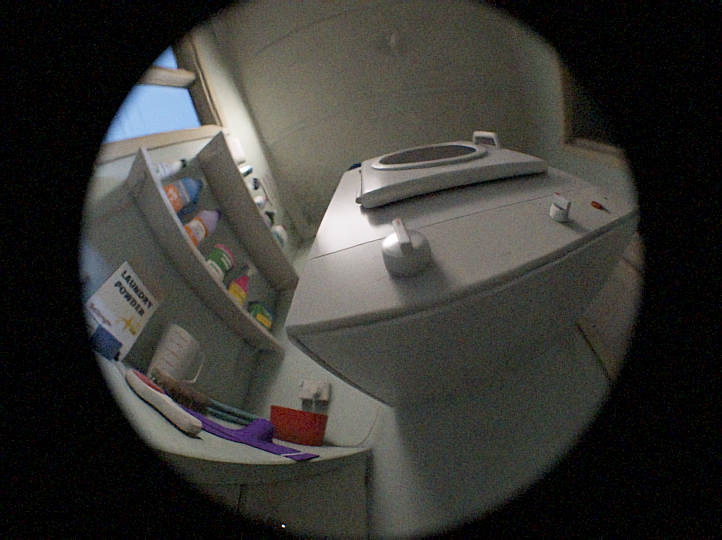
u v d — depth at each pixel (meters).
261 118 1.021
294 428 0.294
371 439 0.353
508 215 0.157
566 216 0.105
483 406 0.318
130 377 0.070
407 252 0.133
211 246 0.635
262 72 0.764
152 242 0.333
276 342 0.666
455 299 0.119
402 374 0.200
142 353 0.209
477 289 0.115
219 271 0.514
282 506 0.064
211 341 0.504
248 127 0.962
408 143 1.206
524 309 0.132
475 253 0.137
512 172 0.216
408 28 0.575
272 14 0.419
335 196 0.425
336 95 0.973
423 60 0.754
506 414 0.263
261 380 0.607
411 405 0.412
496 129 1.019
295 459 0.124
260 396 0.540
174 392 0.160
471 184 0.255
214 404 0.263
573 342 0.274
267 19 0.441
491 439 0.229
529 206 0.154
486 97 0.859
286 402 0.509
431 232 0.182
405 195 0.258
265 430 0.182
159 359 0.215
